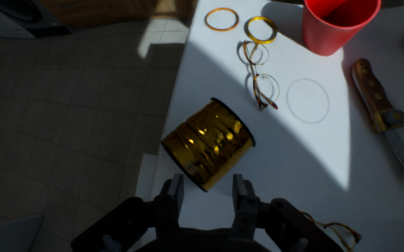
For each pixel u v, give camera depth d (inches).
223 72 14.29
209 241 3.73
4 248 42.06
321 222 10.37
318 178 11.20
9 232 41.79
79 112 56.77
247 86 13.70
